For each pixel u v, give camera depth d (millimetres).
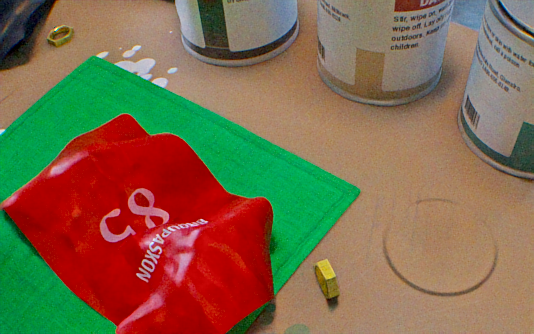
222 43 463
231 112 461
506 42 355
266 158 441
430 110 471
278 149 445
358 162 443
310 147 448
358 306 391
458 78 490
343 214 422
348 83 457
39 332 372
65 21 516
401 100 468
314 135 453
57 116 455
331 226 415
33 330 372
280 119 460
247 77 480
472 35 517
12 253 396
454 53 504
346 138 453
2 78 480
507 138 416
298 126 457
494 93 394
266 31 464
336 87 470
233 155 441
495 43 365
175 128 450
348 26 407
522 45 346
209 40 462
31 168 431
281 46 490
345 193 428
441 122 465
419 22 400
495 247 416
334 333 382
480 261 410
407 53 424
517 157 428
